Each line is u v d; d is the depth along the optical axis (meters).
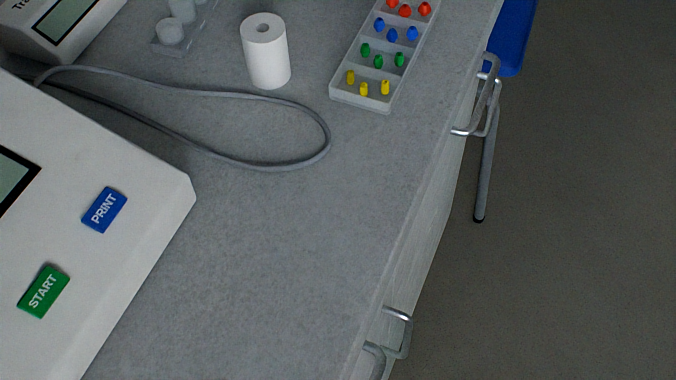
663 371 1.249
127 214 0.475
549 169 1.522
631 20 1.798
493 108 0.990
